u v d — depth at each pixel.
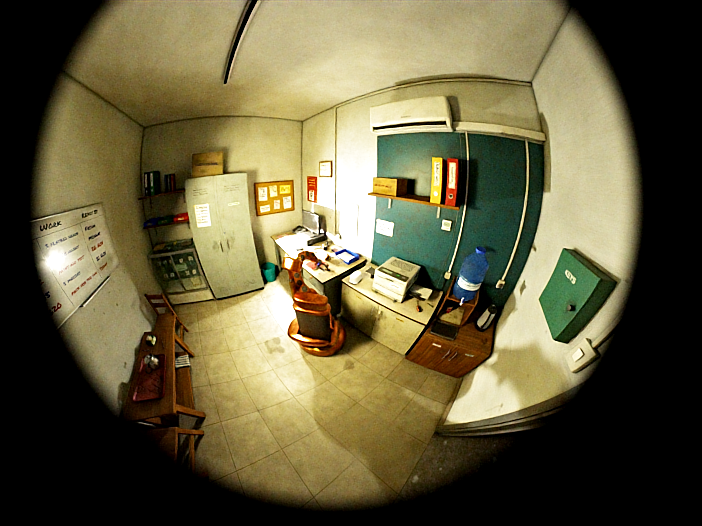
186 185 1.248
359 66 0.999
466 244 0.997
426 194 1.280
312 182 2.606
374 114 1.356
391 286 1.199
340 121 1.967
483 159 0.815
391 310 1.083
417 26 0.377
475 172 0.894
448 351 0.565
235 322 1.314
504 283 0.603
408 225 1.453
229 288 1.718
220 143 1.796
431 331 0.796
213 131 1.668
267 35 0.502
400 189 1.276
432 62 0.700
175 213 1.401
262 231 2.490
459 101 0.846
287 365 0.897
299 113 2.239
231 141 1.913
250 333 1.222
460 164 0.992
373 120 1.378
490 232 0.811
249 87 1.167
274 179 2.523
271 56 0.758
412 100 1.038
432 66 0.753
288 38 0.586
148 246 0.907
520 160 0.515
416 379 0.601
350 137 1.880
